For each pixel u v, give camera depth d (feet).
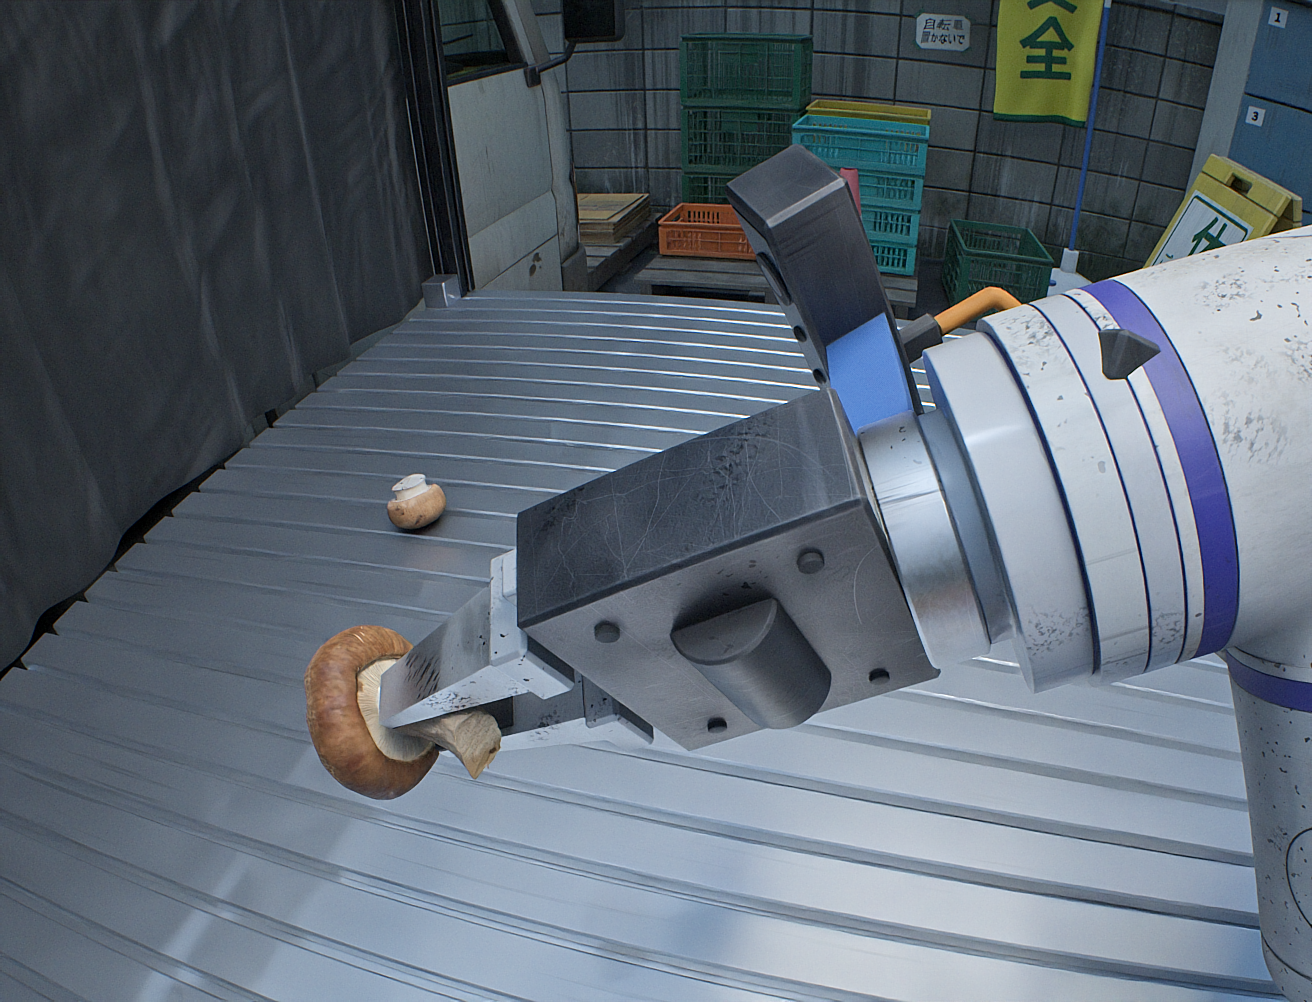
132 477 2.154
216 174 2.083
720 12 10.052
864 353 0.751
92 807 1.465
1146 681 1.757
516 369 2.826
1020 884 1.427
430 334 3.144
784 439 0.597
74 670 1.749
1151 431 0.500
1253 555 0.515
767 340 3.000
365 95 2.579
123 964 1.234
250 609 1.899
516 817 1.490
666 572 0.598
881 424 0.652
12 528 1.740
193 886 1.355
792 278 0.689
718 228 10.133
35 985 1.222
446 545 2.102
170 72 1.778
